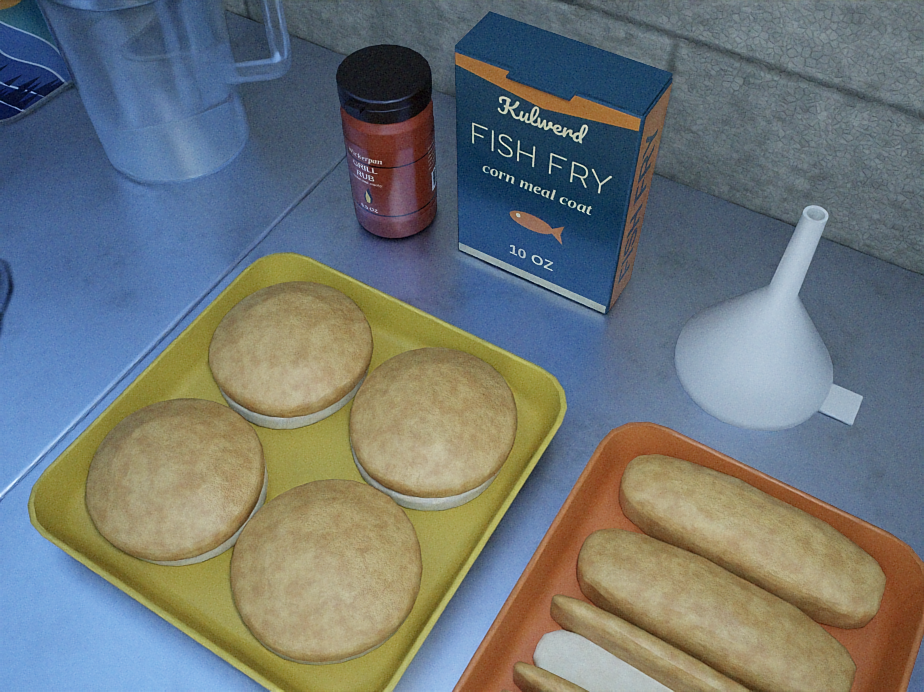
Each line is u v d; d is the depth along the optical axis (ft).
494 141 1.823
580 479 1.670
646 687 1.487
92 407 1.899
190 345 1.902
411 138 1.940
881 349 1.965
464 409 1.696
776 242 2.158
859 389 1.903
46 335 2.007
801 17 1.836
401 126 1.910
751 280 2.087
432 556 1.672
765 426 1.828
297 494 1.618
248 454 1.673
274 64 2.593
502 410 1.729
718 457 1.700
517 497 1.758
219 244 2.169
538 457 1.701
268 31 2.690
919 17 1.714
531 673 1.439
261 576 1.512
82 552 1.612
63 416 1.879
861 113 1.914
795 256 1.633
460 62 1.721
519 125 1.755
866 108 1.900
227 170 2.326
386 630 1.497
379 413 1.699
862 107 1.903
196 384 1.909
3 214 2.236
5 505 1.756
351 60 1.927
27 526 1.729
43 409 1.889
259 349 1.784
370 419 1.704
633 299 2.056
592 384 1.916
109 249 2.162
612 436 1.725
